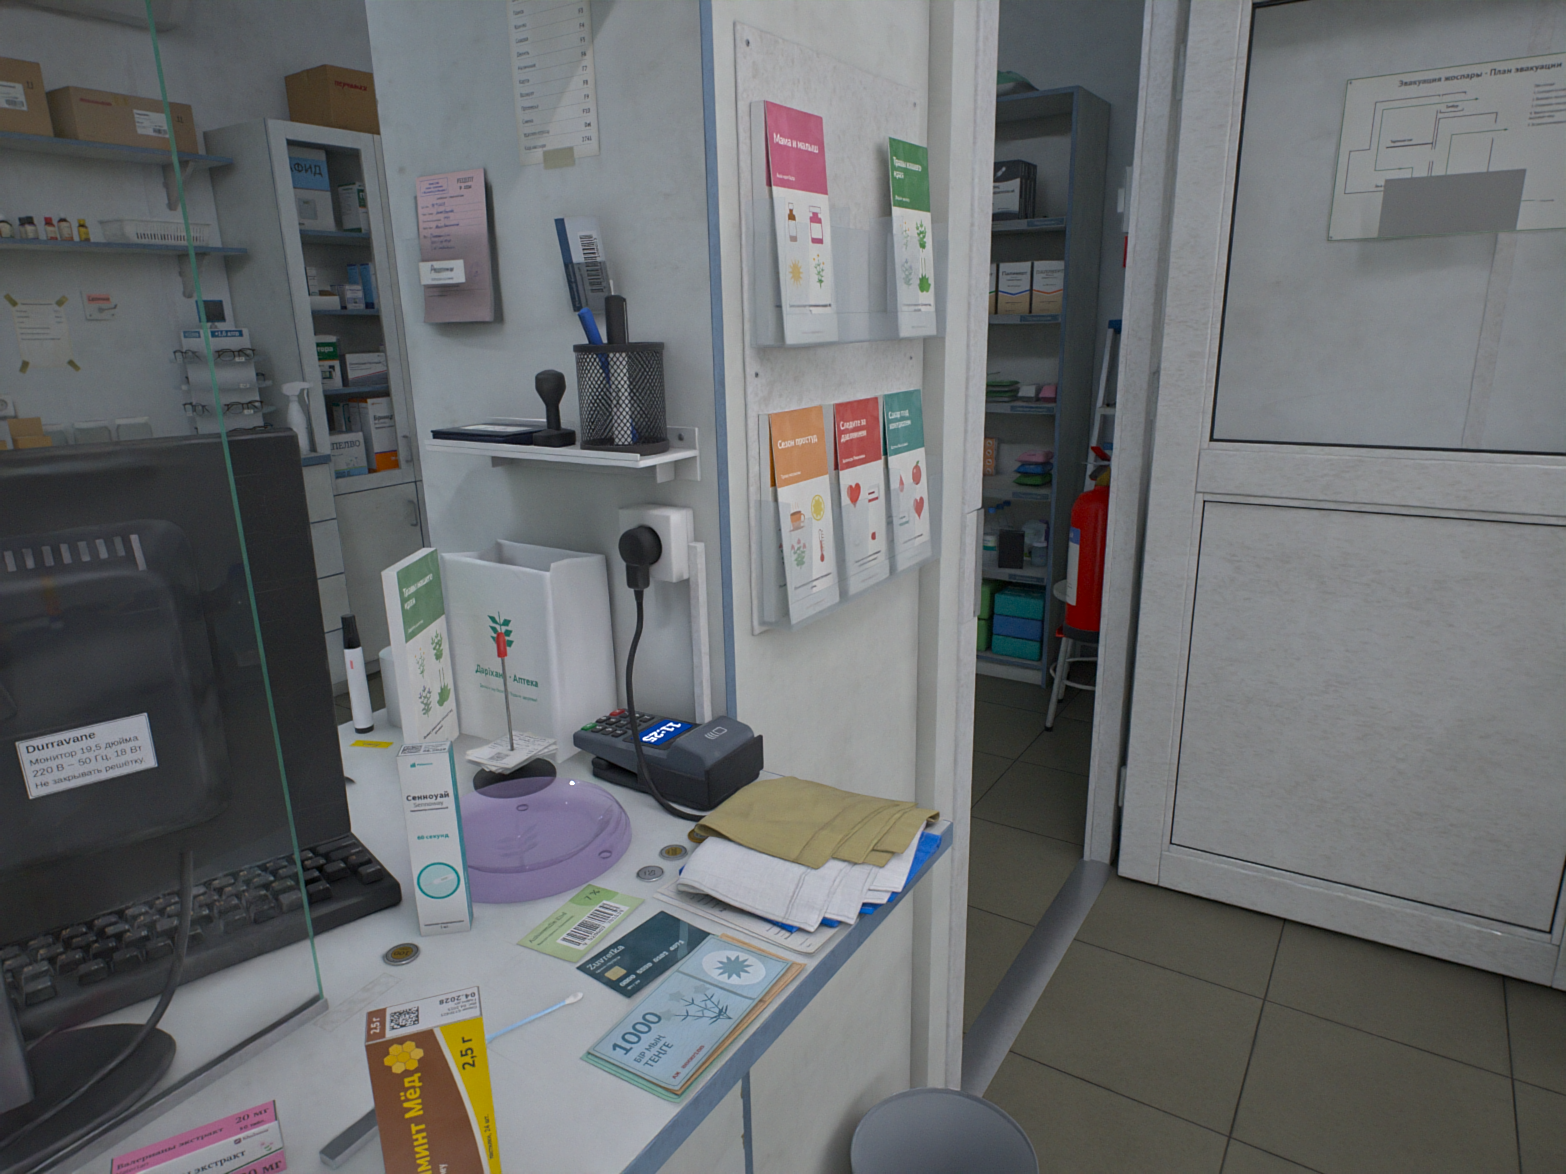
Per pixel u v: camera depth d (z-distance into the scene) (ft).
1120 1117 5.516
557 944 2.325
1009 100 10.386
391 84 3.374
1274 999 6.423
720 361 2.943
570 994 2.156
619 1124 1.805
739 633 3.222
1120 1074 5.825
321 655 2.105
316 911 2.369
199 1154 1.640
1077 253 10.643
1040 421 12.184
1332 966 6.730
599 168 2.978
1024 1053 6.007
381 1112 1.507
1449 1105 5.546
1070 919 7.271
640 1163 1.739
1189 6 6.552
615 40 2.837
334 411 12.826
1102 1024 6.235
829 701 3.812
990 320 11.054
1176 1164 5.206
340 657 11.856
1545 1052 5.919
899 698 4.363
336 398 13.105
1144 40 6.393
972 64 3.908
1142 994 6.499
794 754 3.635
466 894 2.368
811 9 3.099
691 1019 2.059
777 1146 3.939
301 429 11.190
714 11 2.712
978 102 3.964
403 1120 1.523
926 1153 4.609
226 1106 1.868
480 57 3.128
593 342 2.807
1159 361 7.185
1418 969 6.680
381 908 2.465
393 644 3.095
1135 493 7.167
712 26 2.715
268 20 11.776
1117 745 7.706
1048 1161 5.242
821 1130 4.272
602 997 2.144
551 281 3.193
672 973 2.205
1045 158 11.410
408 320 3.620
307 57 12.226
